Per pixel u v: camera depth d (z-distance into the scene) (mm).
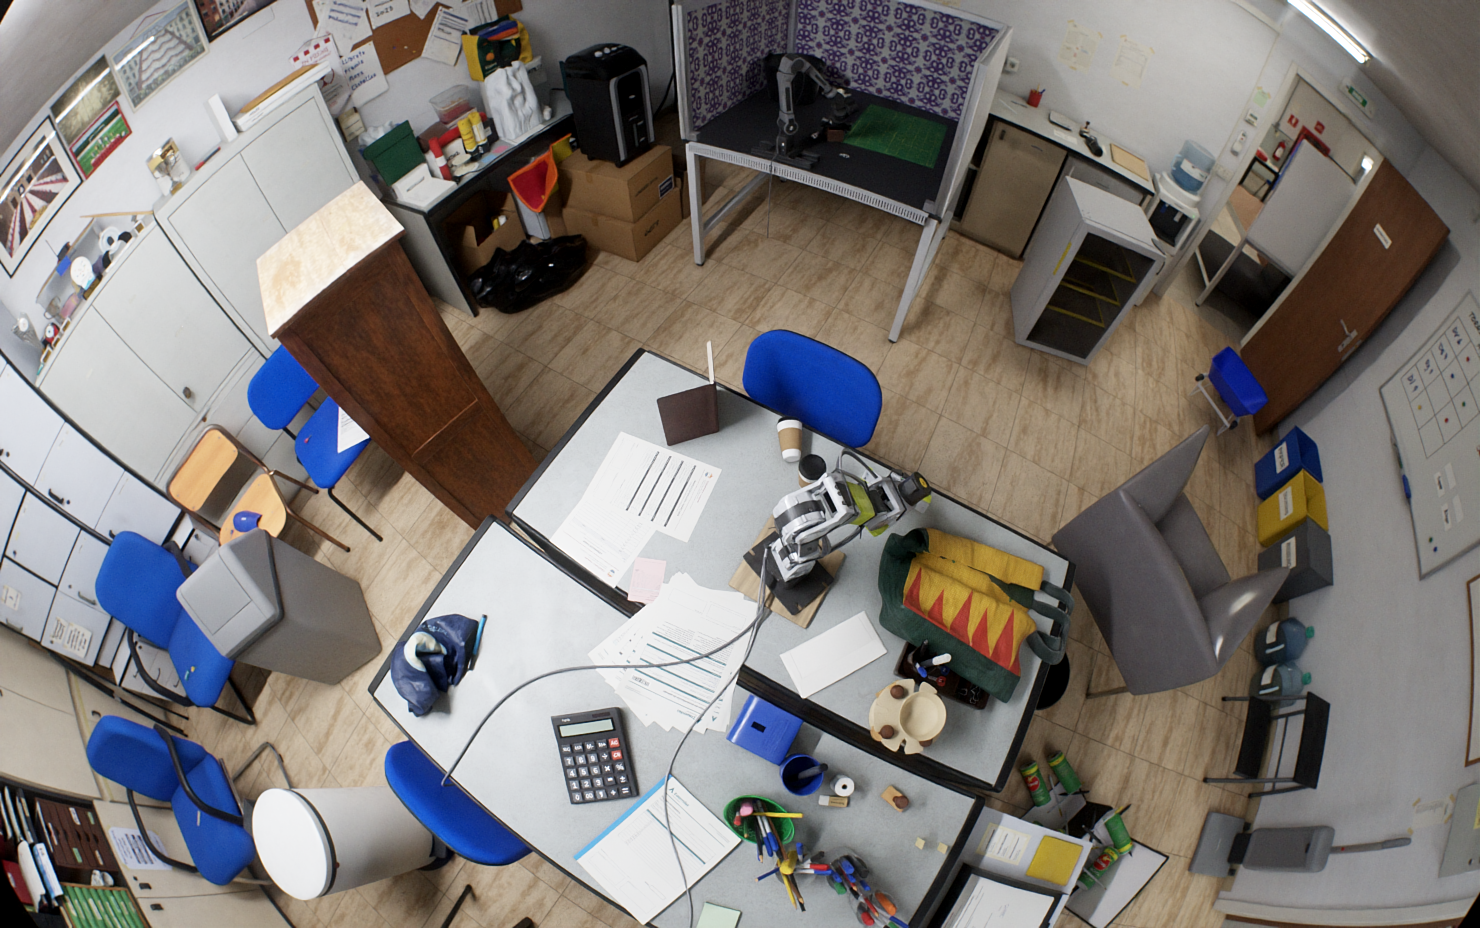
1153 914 1023
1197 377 2069
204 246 1066
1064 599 1087
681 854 812
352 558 1833
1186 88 1714
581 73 1942
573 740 913
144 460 1053
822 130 2128
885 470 1276
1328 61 862
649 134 2389
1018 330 2476
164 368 1065
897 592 1012
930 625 948
